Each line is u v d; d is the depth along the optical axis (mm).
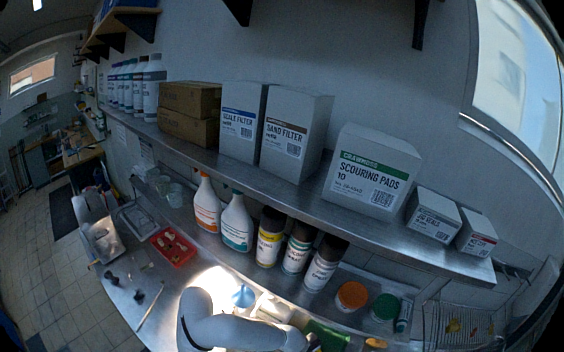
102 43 902
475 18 184
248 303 753
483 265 173
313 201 315
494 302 237
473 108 305
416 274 432
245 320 308
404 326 323
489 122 283
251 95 340
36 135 1671
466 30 185
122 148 1273
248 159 396
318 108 299
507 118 240
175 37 596
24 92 1013
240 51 490
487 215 277
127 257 811
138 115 602
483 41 209
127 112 653
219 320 275
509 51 146
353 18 322
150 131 495
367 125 401
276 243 482
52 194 1819
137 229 920
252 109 349
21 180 1309
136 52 780
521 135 210
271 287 474
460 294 347
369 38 325
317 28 371
